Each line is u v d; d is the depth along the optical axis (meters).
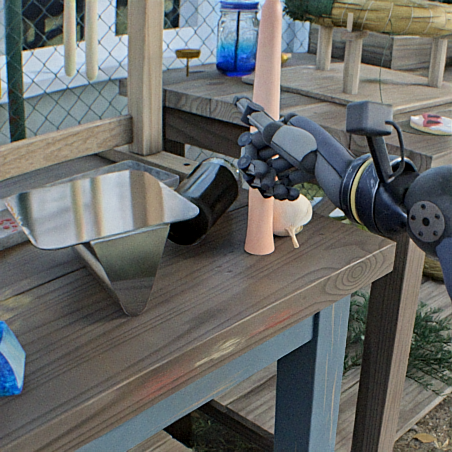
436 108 1.085
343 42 1.414
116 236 0.591
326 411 0.947
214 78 1.165
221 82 1.136
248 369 0.768
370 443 1.157
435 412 1.757
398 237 0.959
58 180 0.955
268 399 1.413
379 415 1.119
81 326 0.623
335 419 0.978
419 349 1.627
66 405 0.523
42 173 0.980
